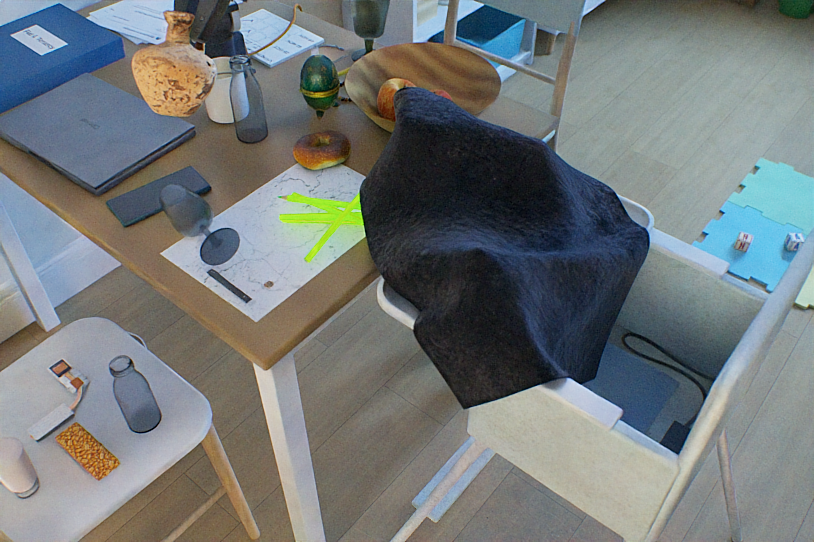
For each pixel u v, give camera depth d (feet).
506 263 3.168
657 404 3.835
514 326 3.082
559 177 3.700
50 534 3.689
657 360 4.044
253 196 4.071
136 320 6.654
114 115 4.499
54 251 6.555
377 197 3.729
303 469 4.270
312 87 4.427
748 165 8.279
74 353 4.504
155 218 3.947
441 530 5.271
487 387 3.198
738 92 9.351
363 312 6.727
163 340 6.492
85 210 3.993
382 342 6.483
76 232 6.651
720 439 4.253
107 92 4.683
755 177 8.074
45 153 4.228
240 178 4.187
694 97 9.260
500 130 3.735
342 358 6.358
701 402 3.873
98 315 6.695
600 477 3.253
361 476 5.571
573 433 3.201
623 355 4.043
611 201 3.914
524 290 3.152
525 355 3.059
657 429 3.758
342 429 5.861
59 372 4.375
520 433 3.476
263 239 3.828
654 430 3.753
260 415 5.950
